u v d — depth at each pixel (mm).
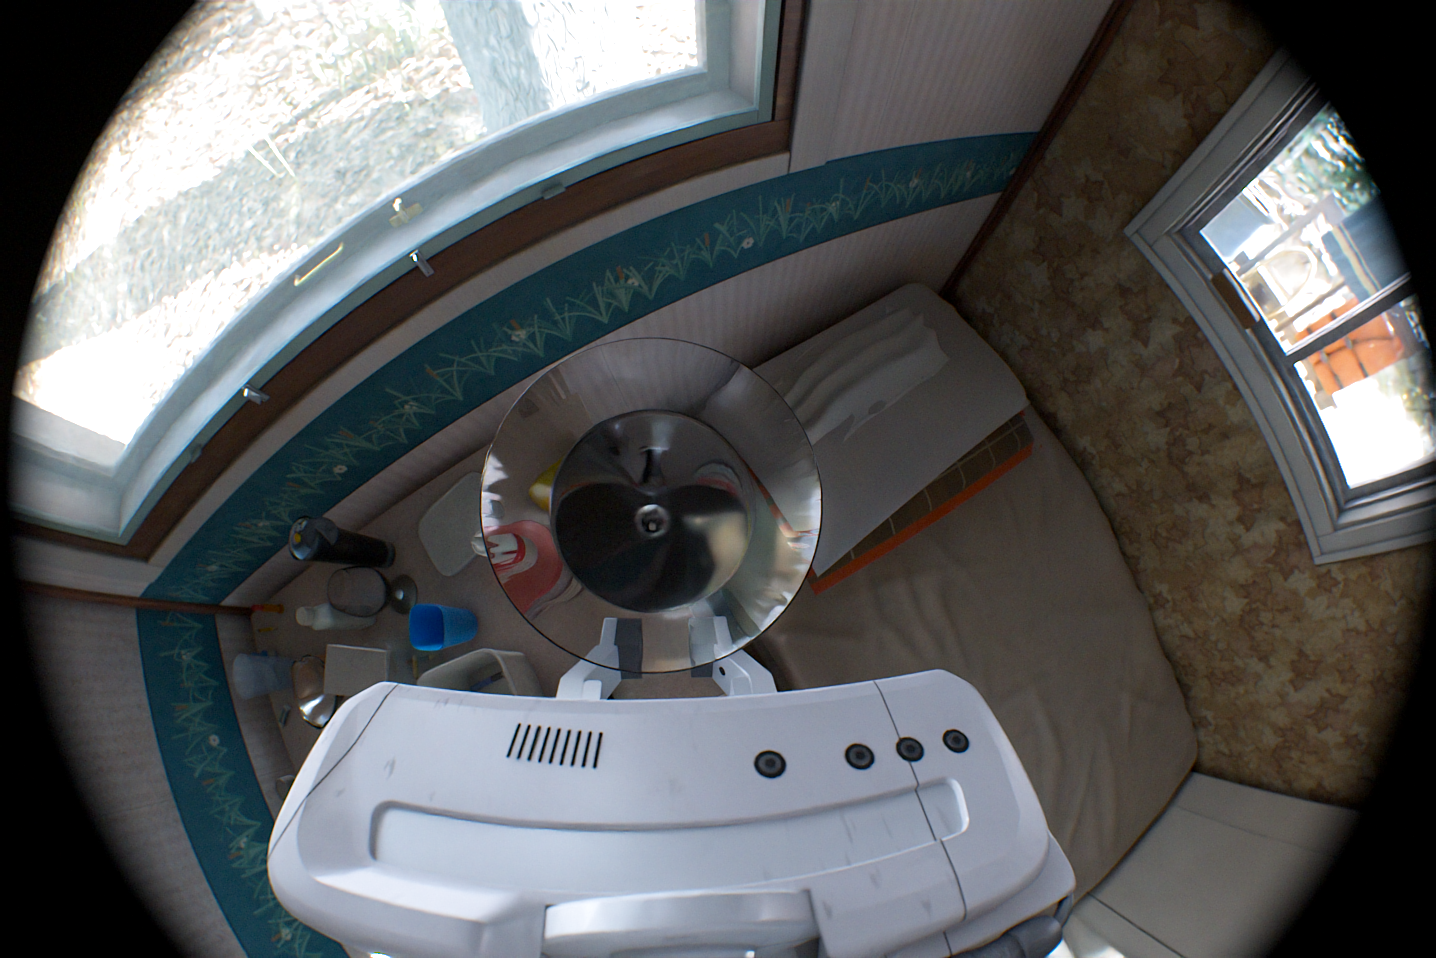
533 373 622
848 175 556
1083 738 776
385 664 387
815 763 92
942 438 753
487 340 506
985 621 866
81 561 188
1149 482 797
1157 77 318
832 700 111
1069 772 752
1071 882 60
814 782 87
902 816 79
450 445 645
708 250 584
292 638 540
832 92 382
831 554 752
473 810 70
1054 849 70
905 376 762
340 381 383
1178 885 491
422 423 558
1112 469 903
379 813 63
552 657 552
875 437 736
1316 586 385
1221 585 648
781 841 75
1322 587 369
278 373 319
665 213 464
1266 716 521
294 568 609
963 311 1164
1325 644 359
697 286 650
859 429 739
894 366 746
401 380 465
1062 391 963
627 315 626
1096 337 783
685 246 554
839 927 55
